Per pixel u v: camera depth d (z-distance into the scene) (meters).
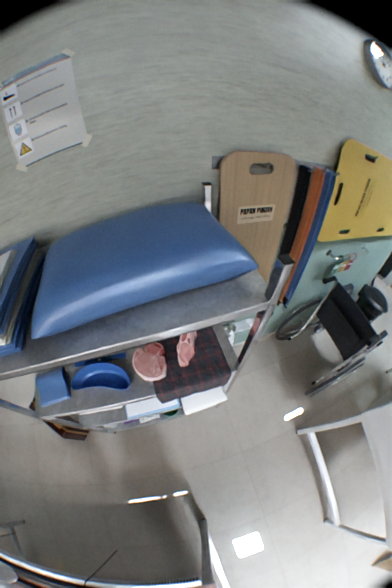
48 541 0.741
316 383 1.519
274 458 1.219
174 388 0.711
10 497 0.941
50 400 0.673
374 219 0.791
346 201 0.665
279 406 1.455
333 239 0.861
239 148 0.485
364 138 0.417
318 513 0.852
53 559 0.610
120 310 0.373
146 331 0.371
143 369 0.734
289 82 0.280
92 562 0.686
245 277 0.434
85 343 0.364
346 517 0.733
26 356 0.352
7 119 0.211
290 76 0.259
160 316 0.389
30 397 1.589
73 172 0.424
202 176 0.547
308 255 0.903
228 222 0.656
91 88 0.249
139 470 1.246
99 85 0.249
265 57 0.212
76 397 0.704
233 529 0.915
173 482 1.186
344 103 0.300
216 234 0.385
